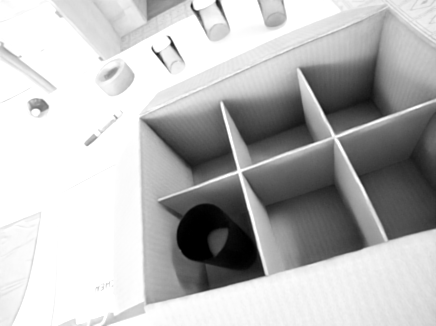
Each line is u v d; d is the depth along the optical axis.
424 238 0.191
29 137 0.834
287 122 0.459
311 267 0.211
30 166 0.754
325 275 0.209
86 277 0.472
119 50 2.414
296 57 0.345
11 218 0.678
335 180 0.381
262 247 0.275
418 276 0.193
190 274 0.363
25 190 0.711
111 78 0.701
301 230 0.392
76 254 0.505
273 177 0.346
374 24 0.319
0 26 1.778
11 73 1.935
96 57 2.062
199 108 0.391
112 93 0.729
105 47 2.172
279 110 0.428
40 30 1.812
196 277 0.376
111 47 2.278
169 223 0.357
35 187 0.698
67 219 0.558
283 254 0.386
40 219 0.631
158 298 0.275
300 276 0.213
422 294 0.194
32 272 0.563
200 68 0.656
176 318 0.240
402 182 0.366
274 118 0.444
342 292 0.206
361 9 0.343
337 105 0.444
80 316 0.433
